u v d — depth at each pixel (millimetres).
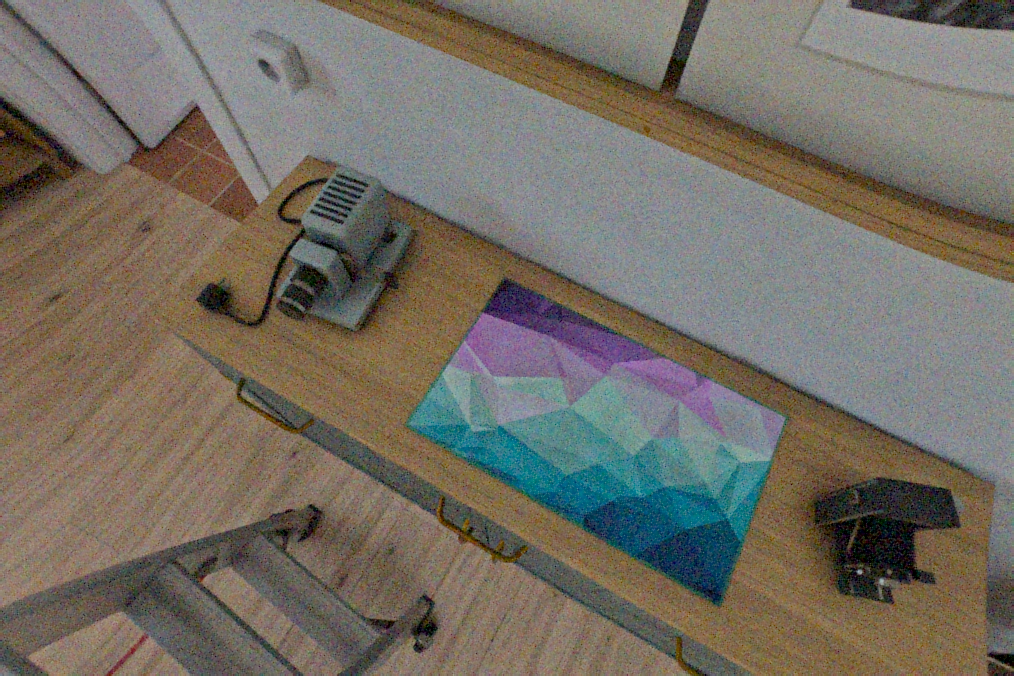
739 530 802
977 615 771
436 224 1023
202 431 1630
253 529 1231
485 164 858
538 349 917
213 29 933
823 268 686
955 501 678
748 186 644
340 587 1462
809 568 784
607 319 947
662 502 816
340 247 861
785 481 836
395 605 1447
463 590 1468
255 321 917
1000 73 412
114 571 905
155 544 1494
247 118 1128
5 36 1696
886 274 645
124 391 1676
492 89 723
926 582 670
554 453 843
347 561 1490
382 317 937
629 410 876
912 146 462
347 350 909
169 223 1945
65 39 1743
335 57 830
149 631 947
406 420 861
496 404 874
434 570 1487
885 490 675
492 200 926
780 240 685
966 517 823
